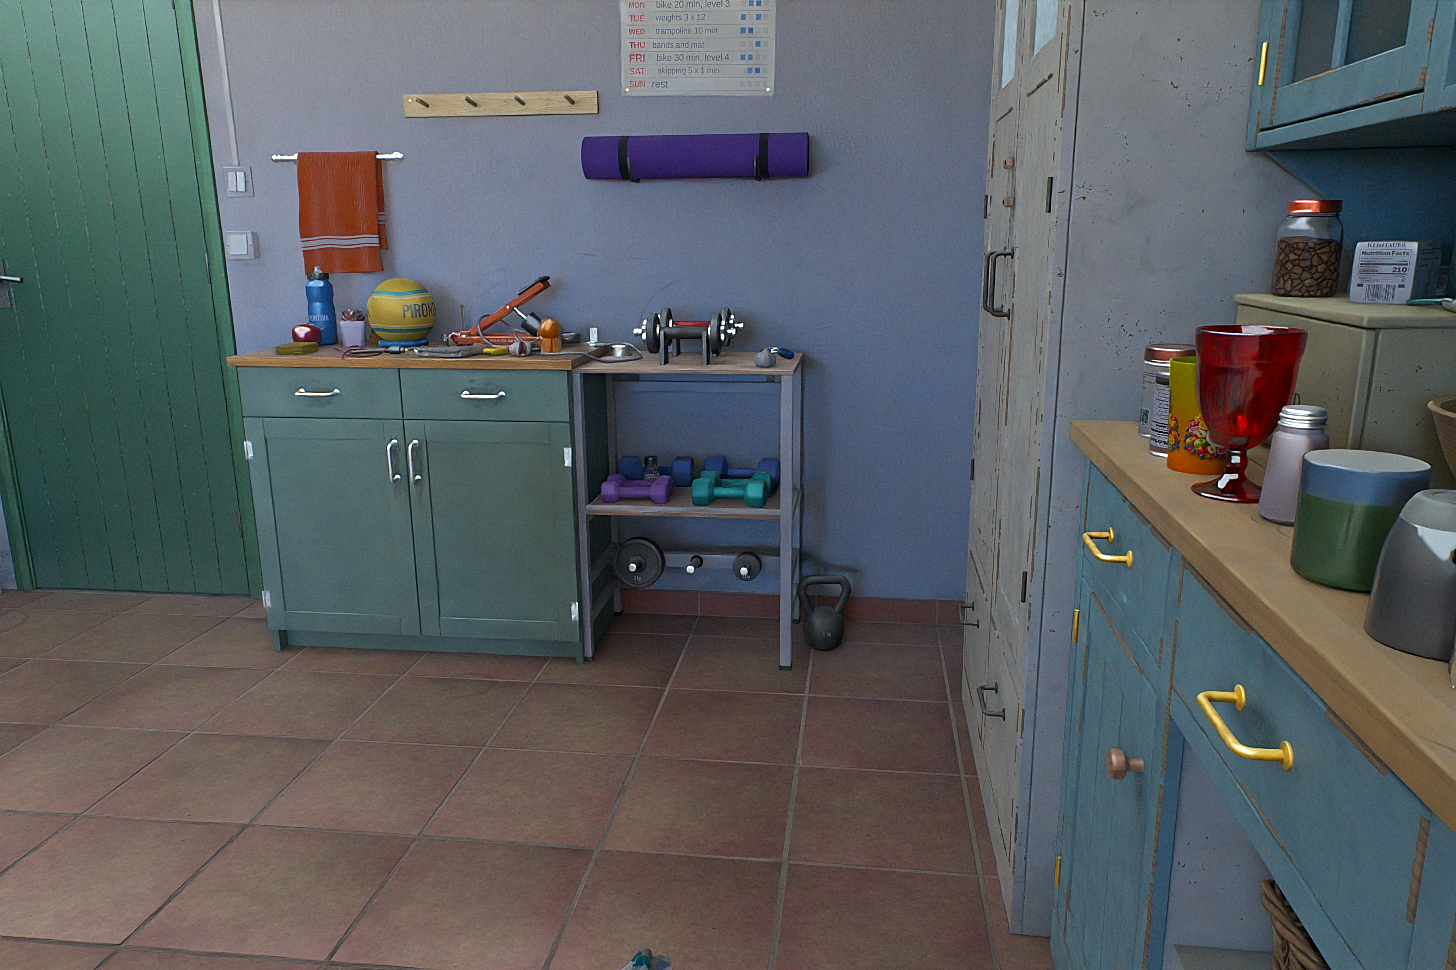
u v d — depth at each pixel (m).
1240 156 1.419
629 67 2.836
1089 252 1.472
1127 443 1.350
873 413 2.975
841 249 2.879
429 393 2.689
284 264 3.099
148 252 3.149
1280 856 0.796
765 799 2.158
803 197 2.860
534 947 1.721
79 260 3.182
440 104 2.912
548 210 2.959
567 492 2.705
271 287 3.121
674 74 2.825
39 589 3.478
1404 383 1.048
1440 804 0.544
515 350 2.665
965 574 3.052
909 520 3.036
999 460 1.992
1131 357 1.499
